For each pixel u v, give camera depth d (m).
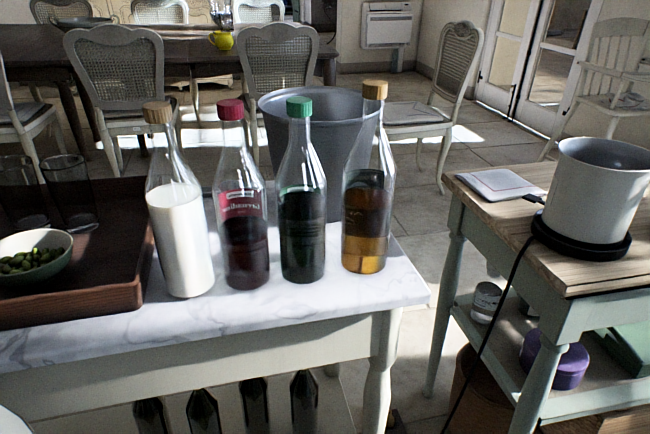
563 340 0.766
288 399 1.170
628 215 0.717
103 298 0.572
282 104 0.837
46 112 2.453
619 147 0.770
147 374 0.631
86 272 0.662
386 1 5.043
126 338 0.560
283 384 1.210
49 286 0.634
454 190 0.990
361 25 5.102
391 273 0.678
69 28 2.608
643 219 0.867
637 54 2.415
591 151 0.790
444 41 2.510
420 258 2.063
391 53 5.357
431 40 5.029
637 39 2.597
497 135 3.519
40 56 2.305
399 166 2.980
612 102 2.220
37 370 0.583
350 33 5.128
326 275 0.672
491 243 0.937
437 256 2.078
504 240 0.839
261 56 2.294
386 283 0.657
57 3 3.363
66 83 2.731
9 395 0.593
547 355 0.806
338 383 1.215
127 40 2.089
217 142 3.336
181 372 0.644
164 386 0.650
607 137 2.256
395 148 3.266
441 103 4.290
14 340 0.557
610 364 1.036
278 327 0.643
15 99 4.223
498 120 3.847
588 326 0.777
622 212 0.708
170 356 0.624
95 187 0.838
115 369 0.612
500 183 0.988
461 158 3.108
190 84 3.774
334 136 0.694
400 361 1.535
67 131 3.497
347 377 1.474
